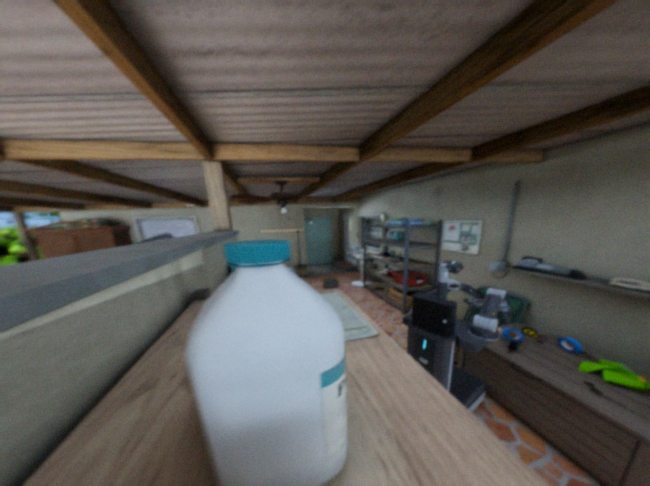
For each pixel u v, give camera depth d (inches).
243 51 21.69
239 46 21.04
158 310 15.09
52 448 7.45
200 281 24.39
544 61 25.33
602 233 54.33
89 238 137.66
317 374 4.91
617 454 37.05
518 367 50.67
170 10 17.28
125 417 8.10
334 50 22.13
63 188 89.51
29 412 6.91
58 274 8.63
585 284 52.52
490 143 53.94
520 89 30.90
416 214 120.83
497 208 78.25
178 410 8.35
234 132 41.02
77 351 8.77
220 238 34.71
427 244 108.85
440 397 8.66
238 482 5.02
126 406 8.59
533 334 62.11
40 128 35.94
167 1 16.55
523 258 67.97
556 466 42.73
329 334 5.00
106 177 64.10
